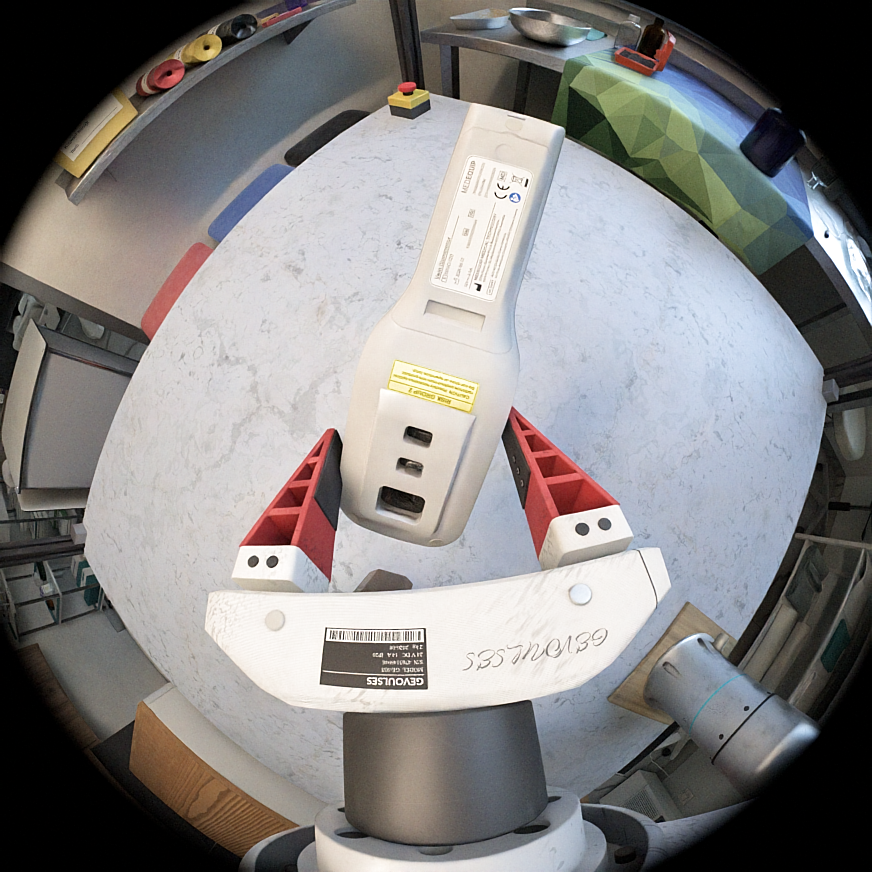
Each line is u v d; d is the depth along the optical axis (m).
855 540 0.672
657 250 0.408
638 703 0.333
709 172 0.347
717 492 0.369
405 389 0.116
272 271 0.438
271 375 0.420
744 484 0.366
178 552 0.405
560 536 0.083
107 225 0.395
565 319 0.404
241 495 0.406
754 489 0.363
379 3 0.349
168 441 0.423
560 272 0.411
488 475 0.392
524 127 0.083
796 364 0.374
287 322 0.426
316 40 0.395
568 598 0.063
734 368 0.383
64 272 0.348
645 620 0.056
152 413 0.431
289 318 0.427
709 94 0.293
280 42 0.335
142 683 0.945
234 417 0.418
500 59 0.661
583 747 0.338
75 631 0.783
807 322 0.671
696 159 0.344
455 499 0.132
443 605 0.065
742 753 0.117
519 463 0.118
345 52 0.499
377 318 0.418
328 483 0.121
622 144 0.439
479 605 0.064
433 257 0.109
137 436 0.430
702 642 0.322
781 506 0.354
